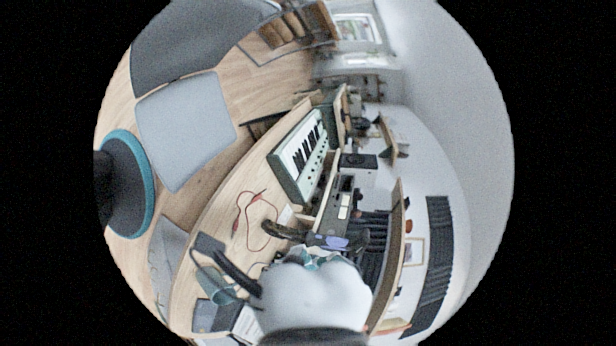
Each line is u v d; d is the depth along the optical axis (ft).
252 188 1.150
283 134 1.581
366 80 6.293
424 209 1.777
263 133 3.901
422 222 1.601
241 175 1.021
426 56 1.391
